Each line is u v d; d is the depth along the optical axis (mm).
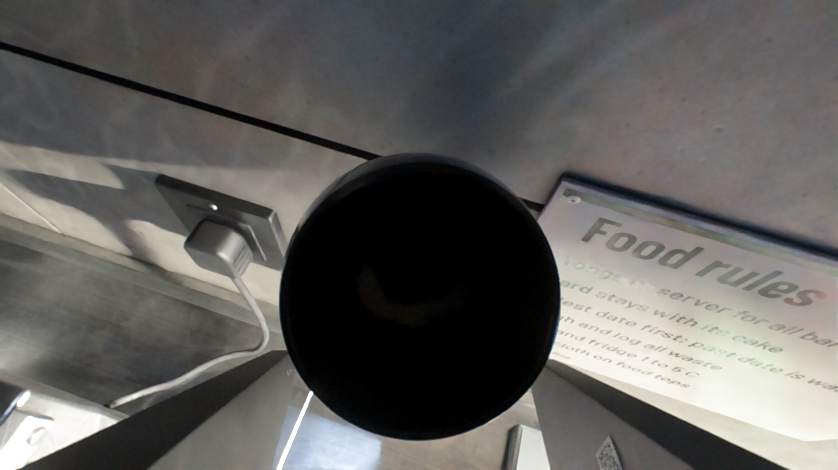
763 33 107
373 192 172
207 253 274
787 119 123
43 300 482
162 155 253
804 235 157
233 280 330
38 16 184
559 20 120
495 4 121
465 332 176
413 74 150
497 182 106
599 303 233
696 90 124
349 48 149
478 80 144
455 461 436
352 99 169
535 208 192
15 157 325
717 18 108
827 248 159
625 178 160
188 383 451
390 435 107
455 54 139
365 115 174
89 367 450
